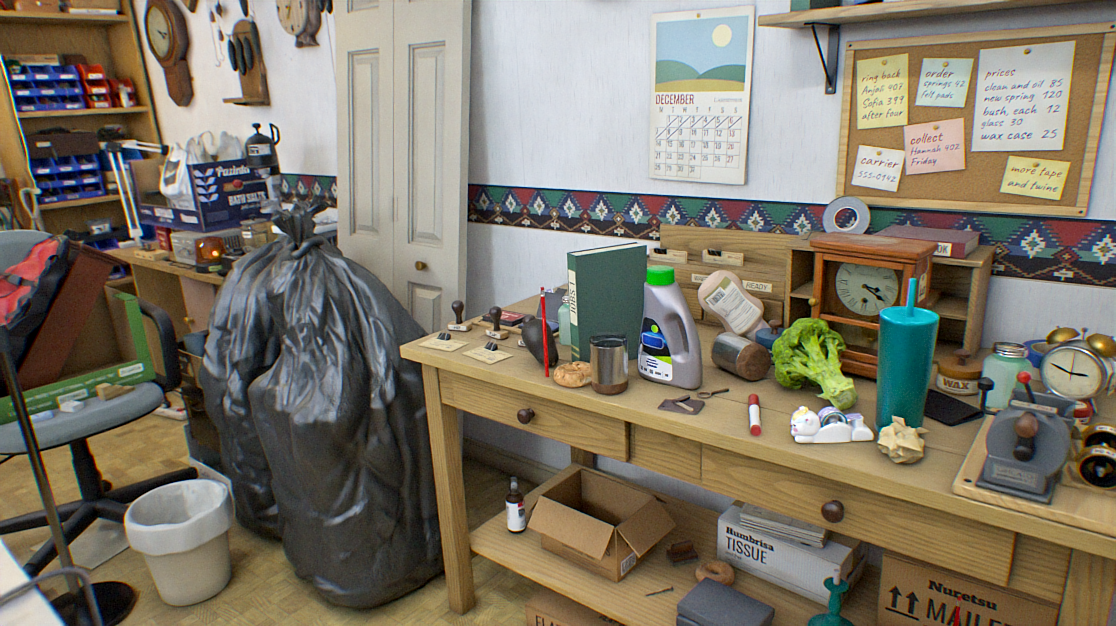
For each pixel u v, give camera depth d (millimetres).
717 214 1821
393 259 2379
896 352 1107
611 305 1485
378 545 1874
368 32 2315
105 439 3021
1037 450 927
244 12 2735
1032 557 985
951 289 1511
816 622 1536
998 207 1425
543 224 2188
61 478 2717
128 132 3709
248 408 2074
